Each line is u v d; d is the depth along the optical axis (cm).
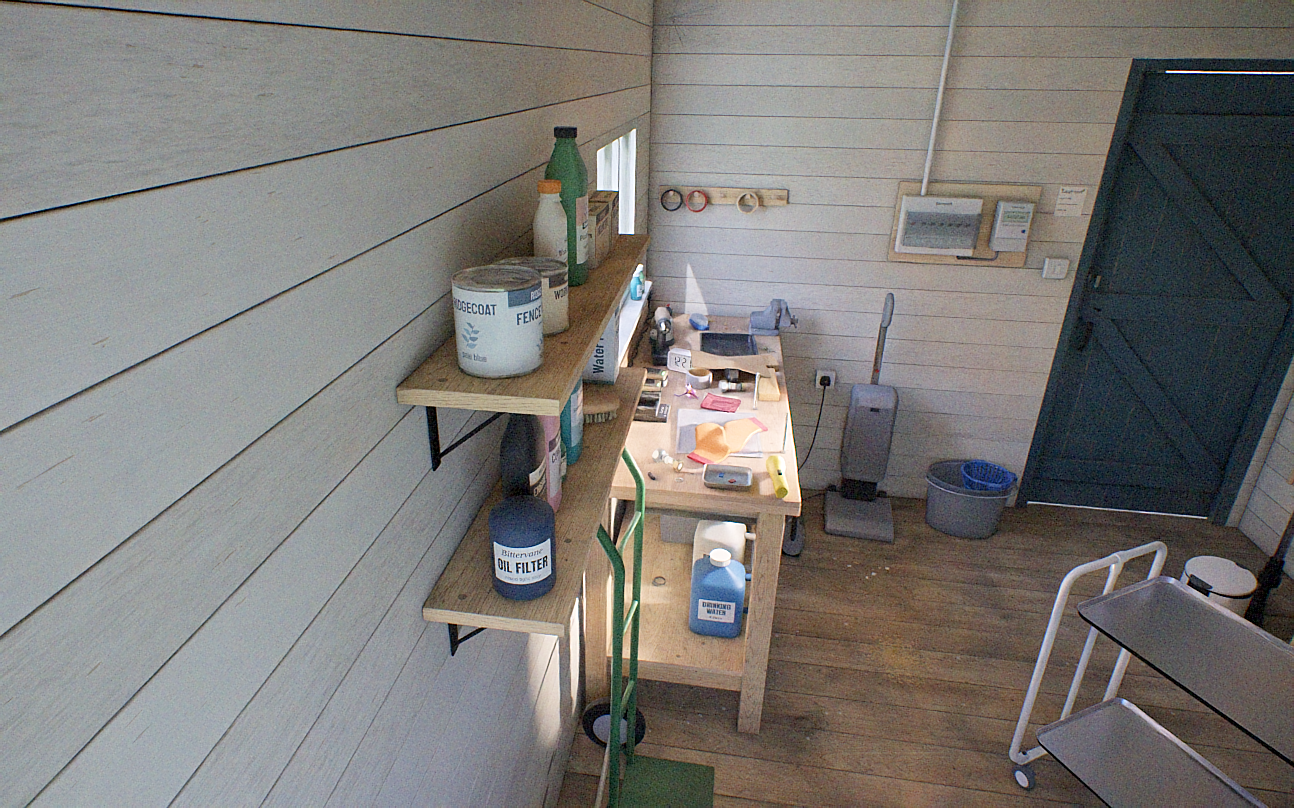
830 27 295.5
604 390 169.5
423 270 94.2
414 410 94.6
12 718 42.2
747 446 229.2
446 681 114.0
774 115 311.6
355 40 73.7
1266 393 324.3
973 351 337.4
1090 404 343.5
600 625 232.0
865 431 334.8
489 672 136.9
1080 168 301.1
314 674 74.8
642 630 247.8
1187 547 335.5
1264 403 326.0
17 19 39.5
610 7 208.6
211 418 56.9
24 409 41.5
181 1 50.8
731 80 308.9
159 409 51.5
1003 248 310.0
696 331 328.1
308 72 66.2
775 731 240.8
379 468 85.9
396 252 86.2
